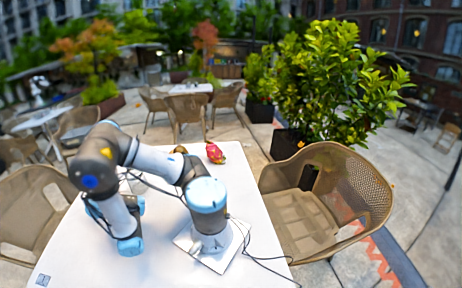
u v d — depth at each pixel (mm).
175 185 375
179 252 374
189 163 386
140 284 280
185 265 343
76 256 295
